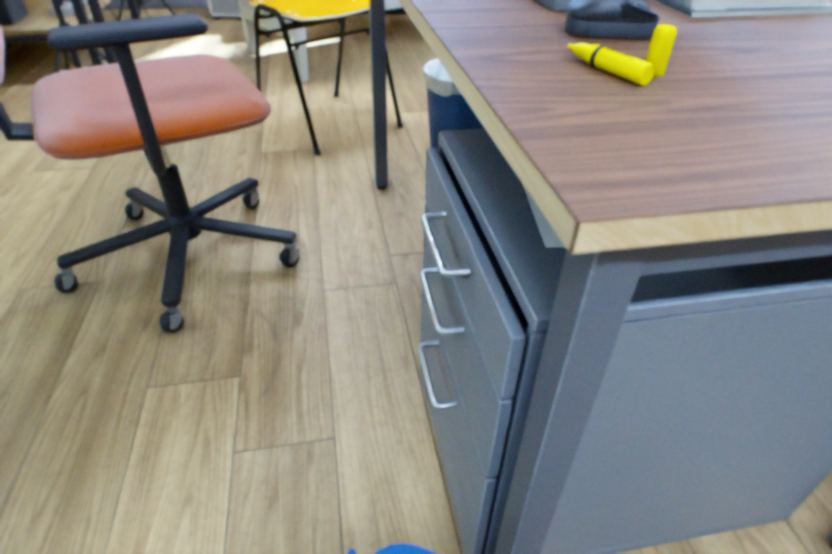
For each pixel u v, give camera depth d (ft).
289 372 3.853
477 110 1.546
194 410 3.581
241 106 3.723
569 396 1.452
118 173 6.073
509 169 2.236
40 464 3.252
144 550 2.873
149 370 3.842
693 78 1.624
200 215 4.763
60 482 3.165
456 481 2.649
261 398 3.669
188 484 3.171
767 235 1.227
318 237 5.171
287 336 4.132
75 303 4.375
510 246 1.807
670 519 2.590
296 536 2.947
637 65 1.545
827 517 3.091
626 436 2.026
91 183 5.887
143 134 3.219
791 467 2.473
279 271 4.752
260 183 5.961
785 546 2.957
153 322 4.222
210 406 3.609
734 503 2.612
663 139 1.278
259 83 6.959
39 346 4.000
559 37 1.945
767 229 1.098
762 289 1.656
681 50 1.849
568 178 1.119
